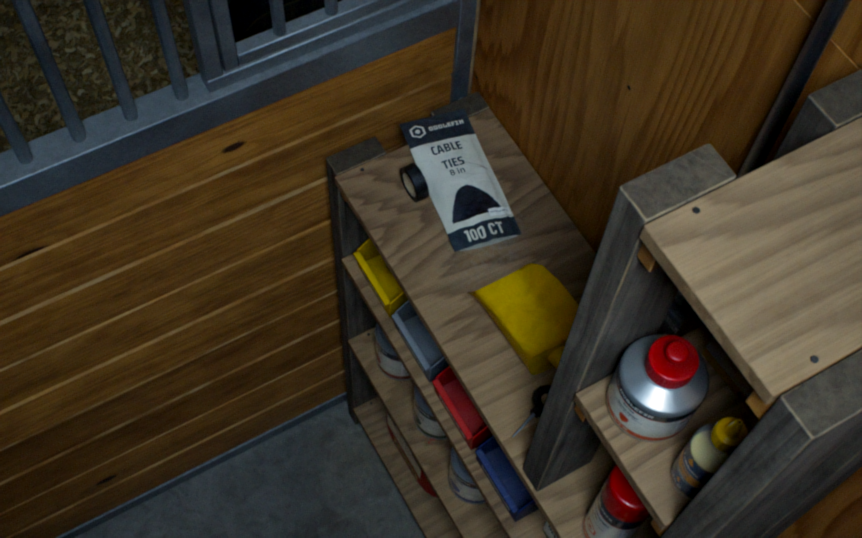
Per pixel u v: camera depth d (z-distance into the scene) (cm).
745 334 78.9
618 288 93.2
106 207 157.4
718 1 109.9
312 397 256.6
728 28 110.4
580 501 144.6
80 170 146.6
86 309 176.3
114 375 198.9
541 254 162.3
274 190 176.6
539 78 154.6
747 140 115.9
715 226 83.1
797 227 83.3
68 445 212.3
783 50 104.2
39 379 186.7
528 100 161.2
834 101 89.2
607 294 95.7
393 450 249.6
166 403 219.8
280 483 257.3
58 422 203.0
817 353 78.3
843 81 90.3
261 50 147.9
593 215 158.5
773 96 108.7
